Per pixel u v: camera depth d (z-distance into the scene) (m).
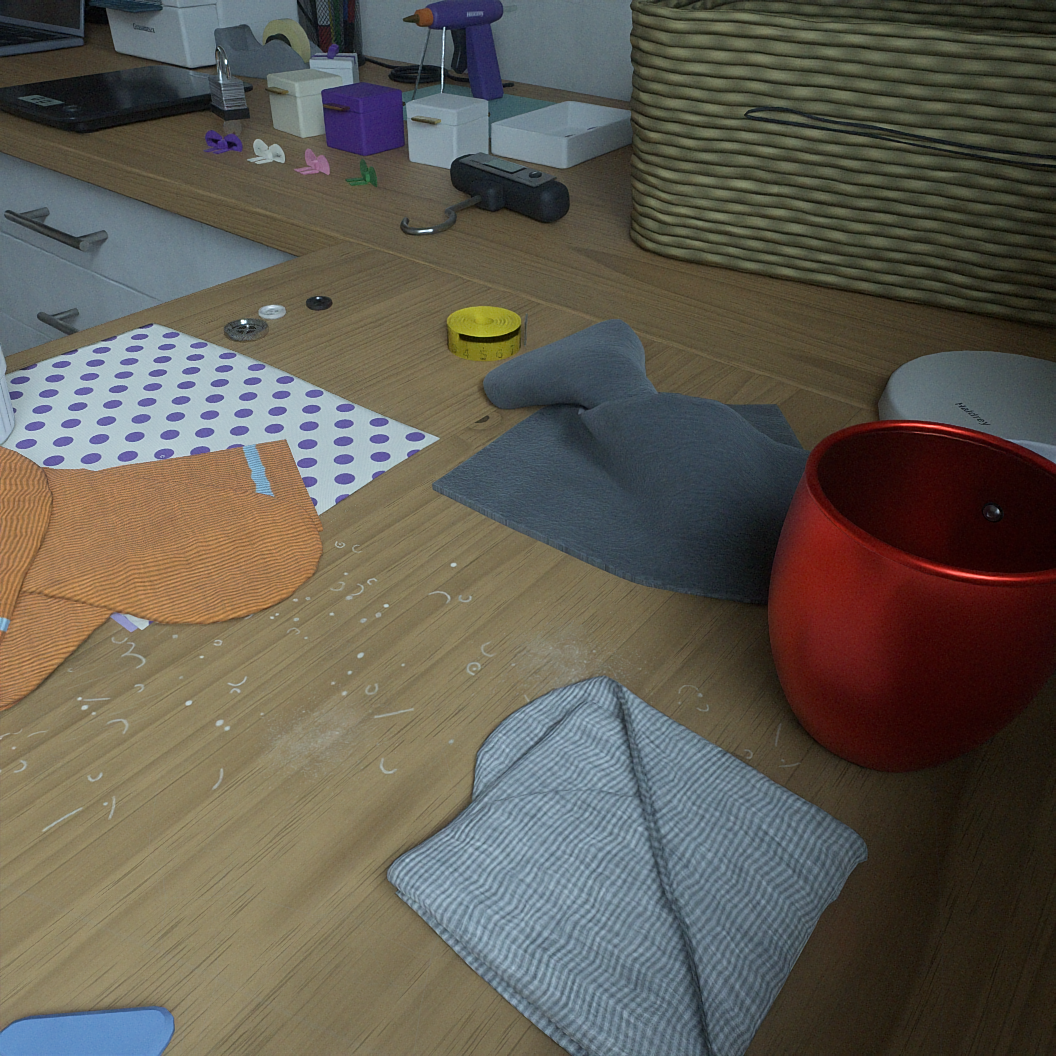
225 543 0.380
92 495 0.407
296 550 0.381
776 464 0.409
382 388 0.511
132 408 0.485
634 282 0.650
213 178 0.840
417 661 0.337
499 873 0.254
